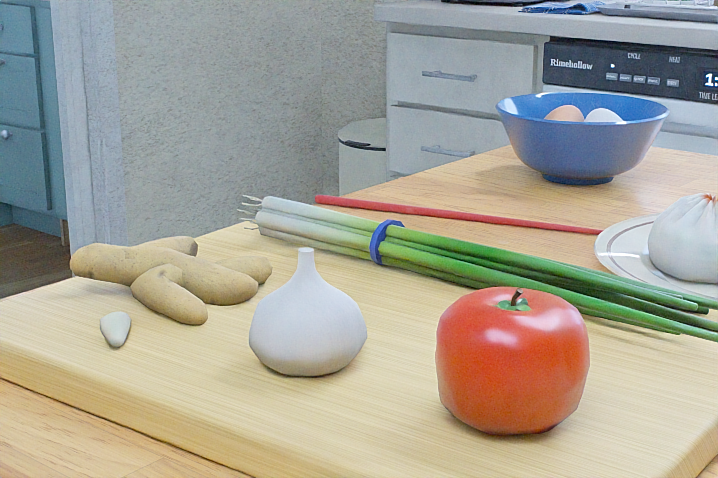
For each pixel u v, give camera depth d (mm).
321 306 529
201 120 3246
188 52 3160
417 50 2587
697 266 702
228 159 3358
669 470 453
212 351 567
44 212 3897
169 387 525
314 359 523
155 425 517
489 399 460
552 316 466
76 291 653
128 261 635
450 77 2492
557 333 460
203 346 573
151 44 3054
